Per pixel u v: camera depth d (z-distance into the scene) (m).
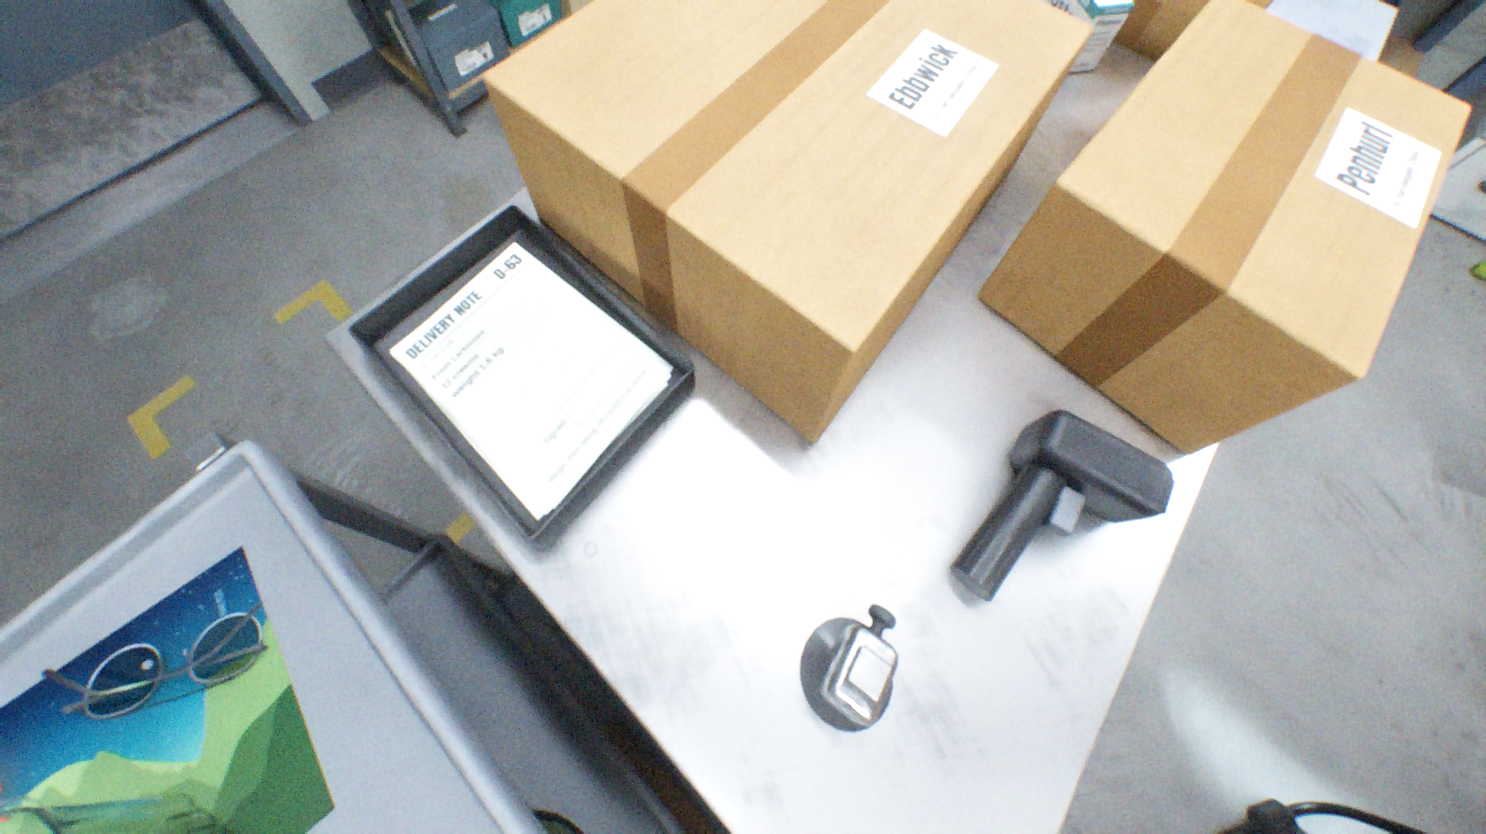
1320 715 1.153
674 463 0.438
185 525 0.436
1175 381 0.419
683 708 0.365
